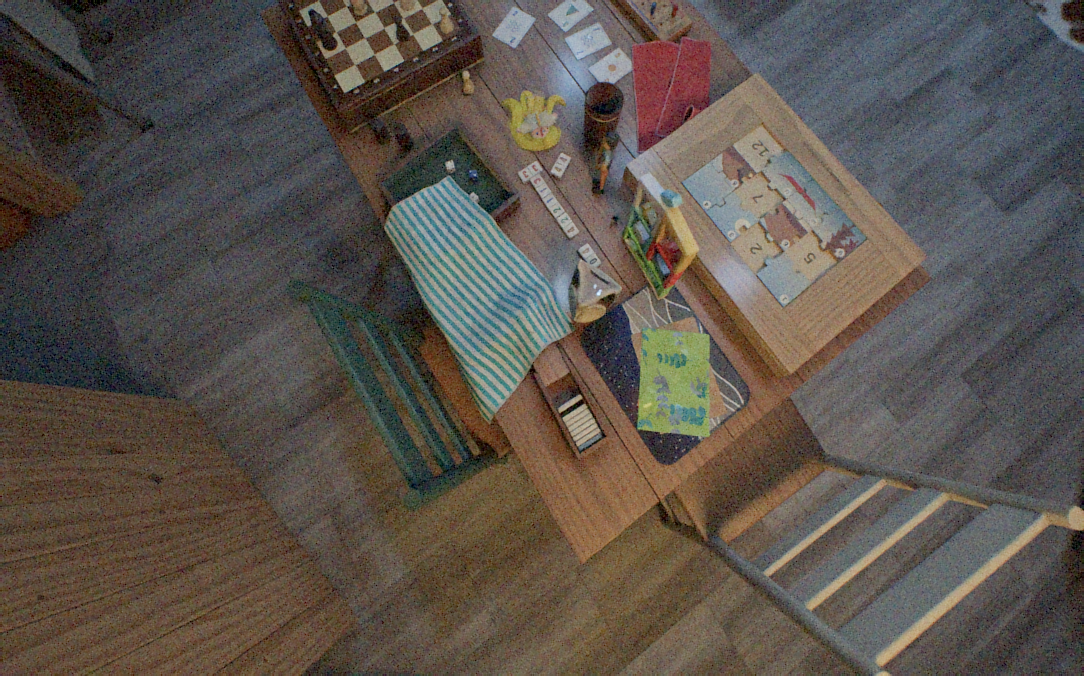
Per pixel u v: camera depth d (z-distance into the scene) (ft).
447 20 2.739
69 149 5.615
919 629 1.794
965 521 4.574
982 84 5.842
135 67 5.910
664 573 4.459
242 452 4.738
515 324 2.389
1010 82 5.849
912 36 6.026
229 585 3.402
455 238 2.561
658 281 2.450
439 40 2.785
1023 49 5.974
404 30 2.732
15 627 2.193
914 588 1.940
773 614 4.372
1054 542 4.526
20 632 2.188
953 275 5.210
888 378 4.924
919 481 2.489
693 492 3.259
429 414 4.832
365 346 5.011
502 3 3.111
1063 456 4.726
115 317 5.093
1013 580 4.443
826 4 6.155
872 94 5.805
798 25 6.070
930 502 2.331
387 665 4.270
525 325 2.374
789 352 2.361
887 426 4.800
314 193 5.467
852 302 2.427
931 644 4.310
